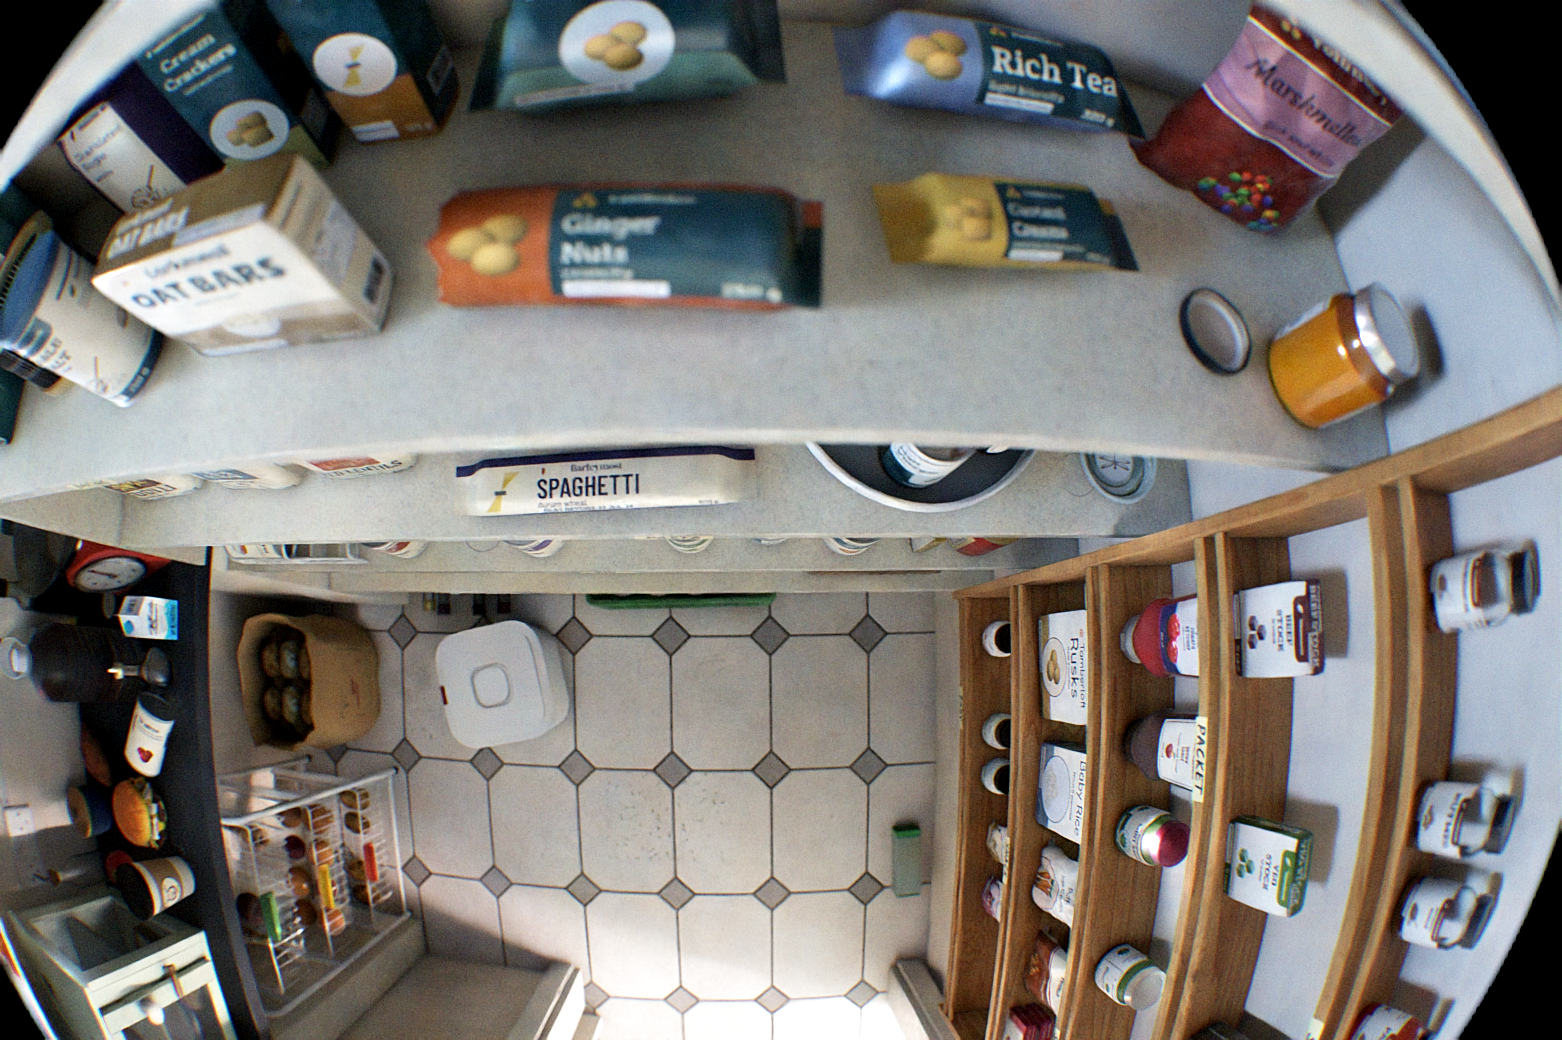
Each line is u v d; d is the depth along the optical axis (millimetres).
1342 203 348
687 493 614
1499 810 166
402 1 246
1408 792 236
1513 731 196
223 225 207
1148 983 561
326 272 265
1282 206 321
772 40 321
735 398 336
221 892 766
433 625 1674
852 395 338
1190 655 554
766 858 1632
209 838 774
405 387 333
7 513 386
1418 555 250
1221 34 294
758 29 322
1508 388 203
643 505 618
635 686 1674
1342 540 420
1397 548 279
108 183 257
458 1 319
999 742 1065
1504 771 198
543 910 1595
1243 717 475
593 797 1638
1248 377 350
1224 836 462
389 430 330
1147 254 357
